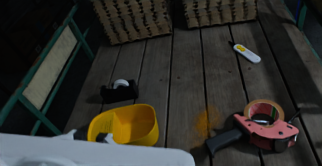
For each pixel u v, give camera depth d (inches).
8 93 77.09
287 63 30.51
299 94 26.76
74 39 39.04
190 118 28.33
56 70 33.58
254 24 38.19
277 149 22.30
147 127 28.91
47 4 144.78
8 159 6.35
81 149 7.19
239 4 36.23
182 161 7.08
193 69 34.28
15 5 127.10
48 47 31.43
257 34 36.21
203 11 38.05
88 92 36.67
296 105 25.94
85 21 112.40
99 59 42.46
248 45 34.94
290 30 34.93
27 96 27.80
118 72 38.36
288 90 28.00
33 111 27.42
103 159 6.72
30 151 6.72
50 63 32.51
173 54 37.98
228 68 32.66
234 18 39.83
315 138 22.80
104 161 6.62
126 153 7.24
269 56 32.24
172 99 31.22
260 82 29.45
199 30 41.11
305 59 30.21
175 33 42.15
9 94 77.44
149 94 32.96
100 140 9.21
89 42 96.76
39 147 7.02
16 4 127.86
